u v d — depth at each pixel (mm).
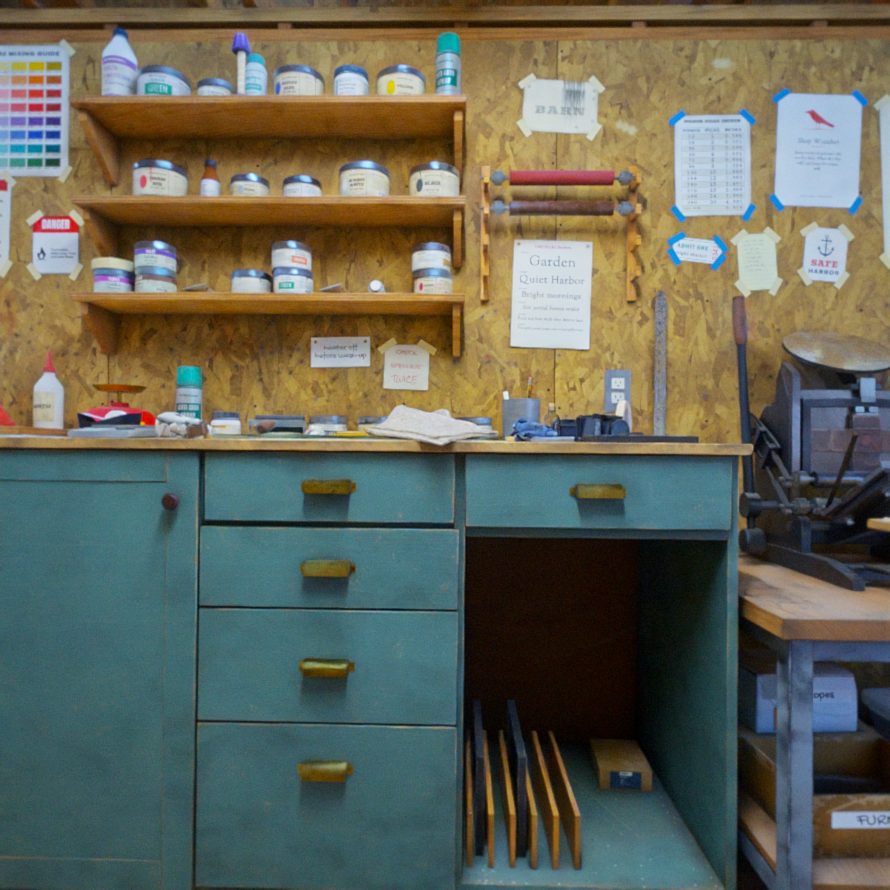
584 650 1741
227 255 1786
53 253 1795
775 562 1563
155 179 1628
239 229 1786
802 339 1672
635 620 1738
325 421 1643
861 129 1751
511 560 1747
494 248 1770
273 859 1161
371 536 1162
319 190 1686
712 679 1228
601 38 1774
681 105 1762
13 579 1175
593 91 1766
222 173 1788
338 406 1775
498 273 1769
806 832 1065
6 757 1172
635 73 1766
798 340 1667
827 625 1048
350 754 1159
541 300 1763
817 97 1753
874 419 1502
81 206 1647
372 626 1161
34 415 1689
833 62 1754
